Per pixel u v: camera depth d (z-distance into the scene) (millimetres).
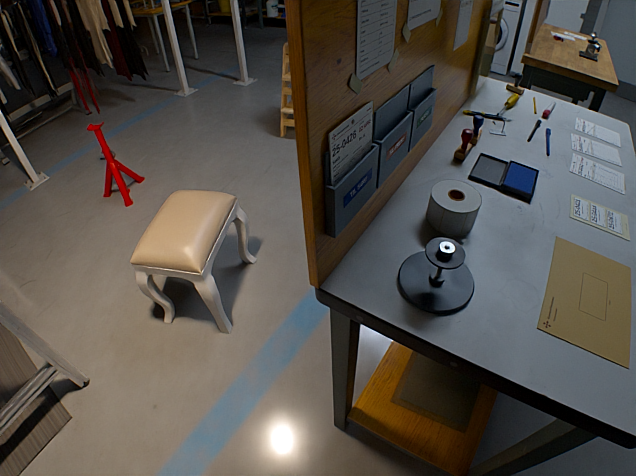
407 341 508
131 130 2819
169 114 2987
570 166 789
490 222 652
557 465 1057
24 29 1988
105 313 1546
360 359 1404
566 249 598
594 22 3141
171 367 1371
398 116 554
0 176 2456
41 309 1546
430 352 494
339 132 404
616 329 477
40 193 2243
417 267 570
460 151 788
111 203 2124
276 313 1561
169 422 1210
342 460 1130
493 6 836
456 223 606
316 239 475
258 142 2567
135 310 1563
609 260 576
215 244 1308
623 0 2819
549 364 449
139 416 1217
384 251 605
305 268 1739
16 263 1764
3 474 977
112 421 1194
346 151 437
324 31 310
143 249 1214
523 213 670
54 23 2157
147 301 1600
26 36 2010
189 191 1420
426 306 518
